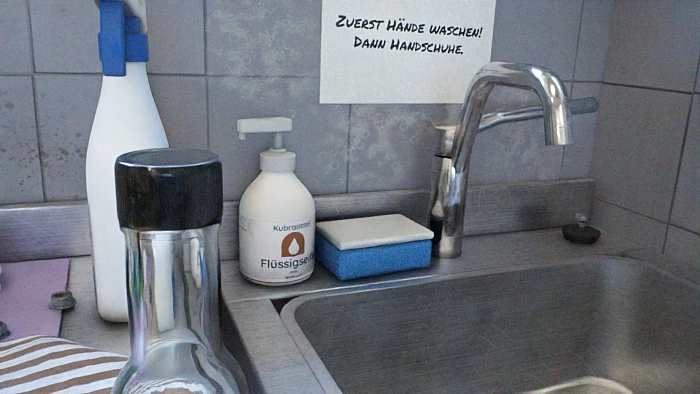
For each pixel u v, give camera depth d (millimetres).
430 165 697
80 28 522
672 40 660
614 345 673
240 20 572
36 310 431
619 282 660
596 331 675
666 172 680
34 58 515
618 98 738
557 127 459
